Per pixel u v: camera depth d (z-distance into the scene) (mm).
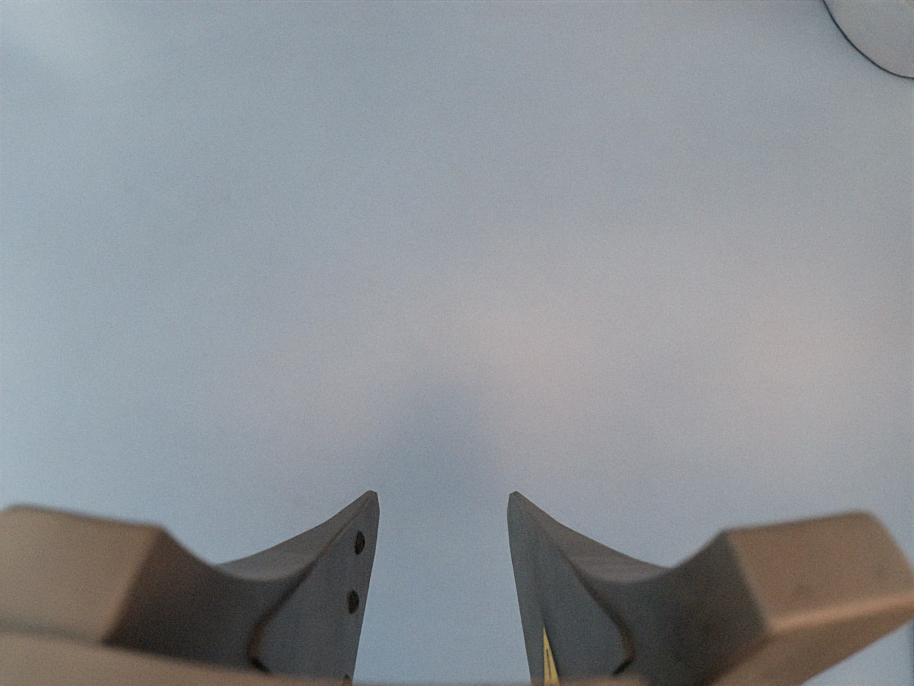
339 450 279
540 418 284
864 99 306
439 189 290
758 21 306
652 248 292
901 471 290
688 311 291
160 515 273
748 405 289
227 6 293
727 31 304
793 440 288
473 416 283
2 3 289
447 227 289
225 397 279
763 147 299
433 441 281
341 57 293
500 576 278
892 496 289
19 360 275
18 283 278
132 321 279
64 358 276
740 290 293
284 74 291
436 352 284
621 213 293
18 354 275
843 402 291
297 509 276
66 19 289
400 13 296
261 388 280
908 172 304
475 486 281
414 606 275
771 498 286
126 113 287
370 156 290
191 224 284
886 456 290
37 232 280
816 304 294
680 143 297
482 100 294
